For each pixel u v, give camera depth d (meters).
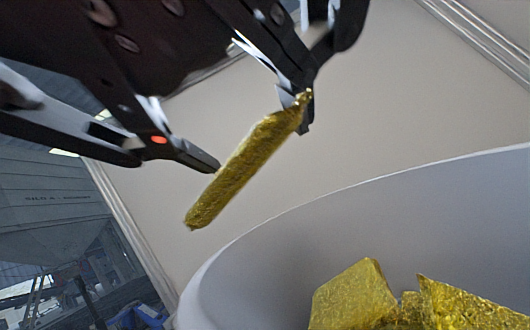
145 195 0.495
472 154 0.116
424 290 0.124
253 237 0.214
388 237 0.216
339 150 0.413
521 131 0.354
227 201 0.084
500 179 0.108
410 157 0.386
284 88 0.074
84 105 5.772
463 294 0.114
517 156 0.092
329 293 0.153
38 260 4.229
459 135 0.373
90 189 5.722
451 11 0.372
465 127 0.372
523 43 0.337
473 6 0.358
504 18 0.337
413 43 0.403
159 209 0.484
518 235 0.117
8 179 4.150
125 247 5.666
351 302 0.119
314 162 0.421
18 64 4.138
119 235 5.767
